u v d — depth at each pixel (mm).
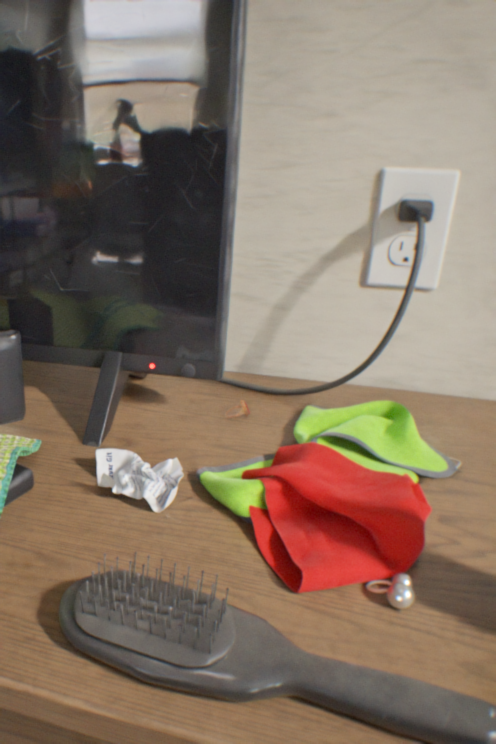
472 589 361
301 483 419
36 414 601
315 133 562
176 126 465
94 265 541
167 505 448
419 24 494
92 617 330
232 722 291
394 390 620
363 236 587
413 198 551
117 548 413
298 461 454
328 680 289
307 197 590
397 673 310
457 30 486
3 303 591
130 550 411
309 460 451
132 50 451
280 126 570
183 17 429
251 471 454
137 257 524
